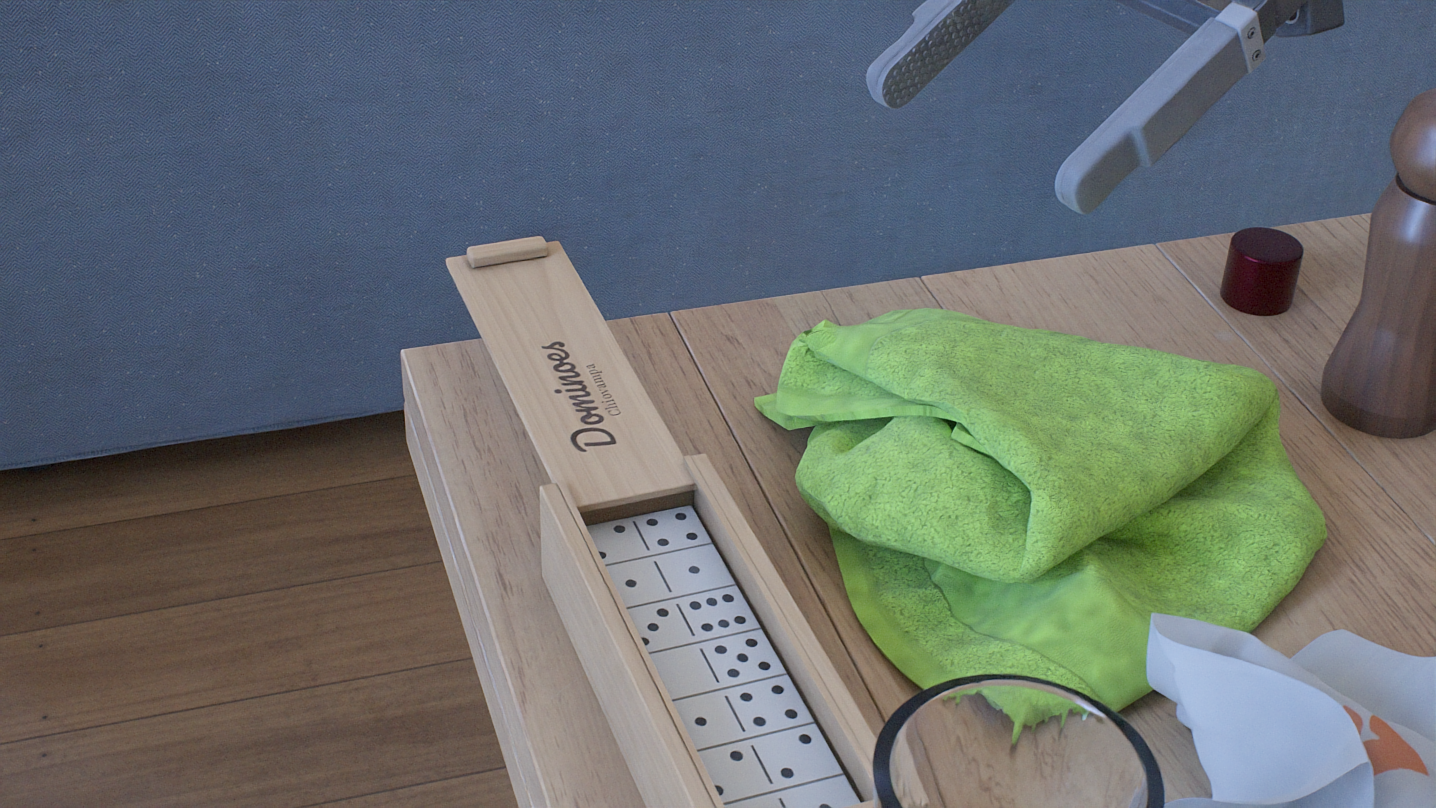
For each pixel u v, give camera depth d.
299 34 1.774
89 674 1.822
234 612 1.897
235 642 1.863
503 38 1.835
